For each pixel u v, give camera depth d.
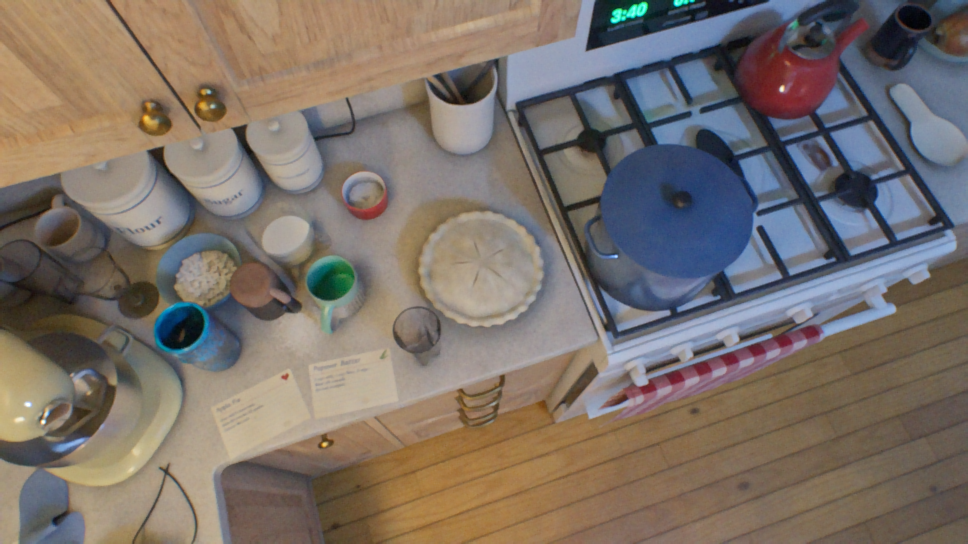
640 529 1.867
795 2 1.319
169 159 1.084
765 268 1.202
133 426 0.984
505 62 1.211
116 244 1.203
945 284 2.164
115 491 1.038
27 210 1.229
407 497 1.897
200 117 0.685
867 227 1.236
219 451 1.062
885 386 2.031
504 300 1.105
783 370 2.049
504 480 1.916
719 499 1.900
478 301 1.100
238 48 0.661
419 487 1.907
